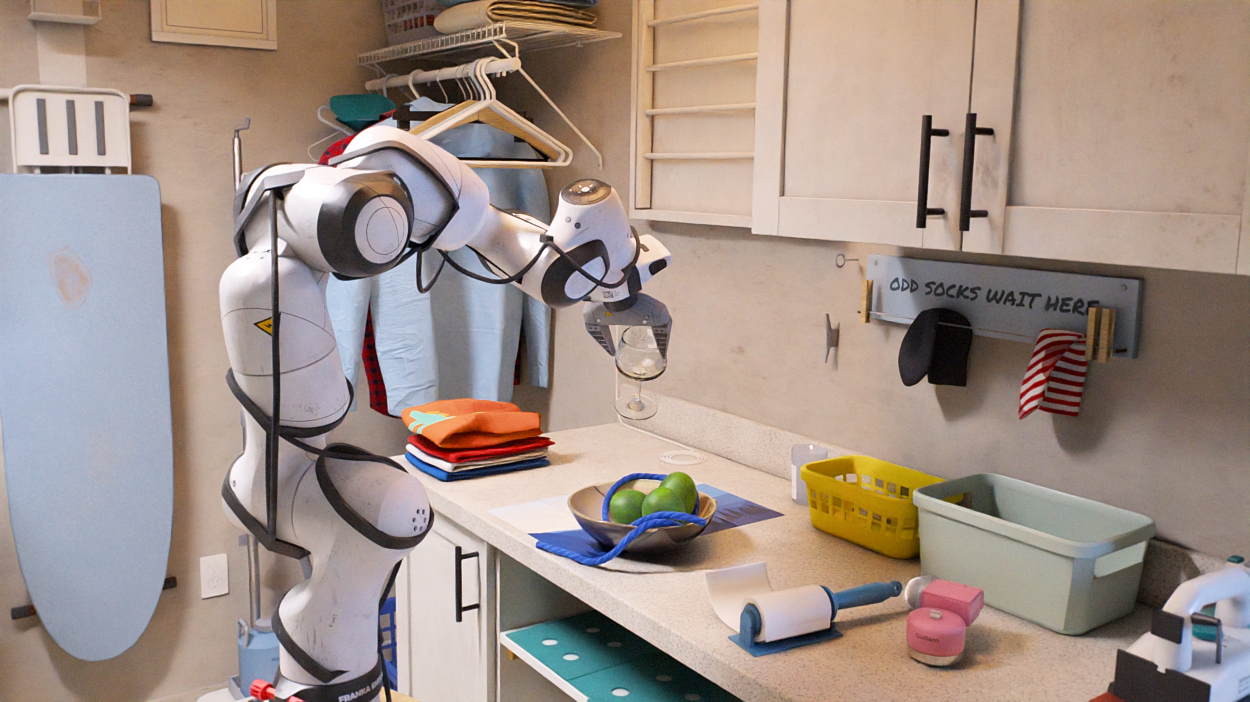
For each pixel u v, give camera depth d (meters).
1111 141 1.122
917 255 1.736
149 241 2.527
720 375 2.173
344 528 1.119
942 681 1.210
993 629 1.351
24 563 2.465
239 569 2.858
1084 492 1.522
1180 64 1.057
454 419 1.968
